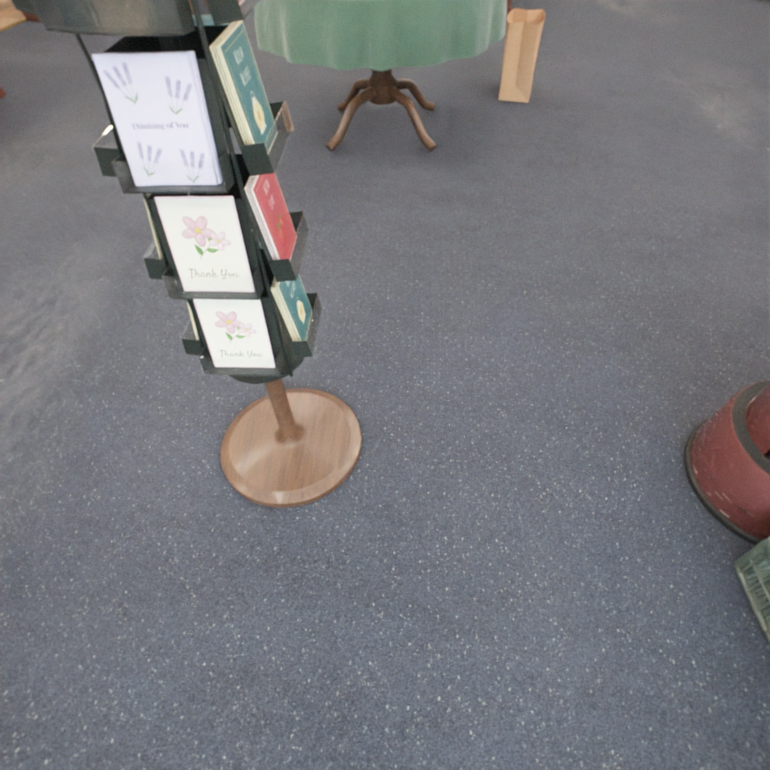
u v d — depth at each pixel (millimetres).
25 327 1853
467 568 1247
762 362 1666
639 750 1001
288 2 2016
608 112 2982
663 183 2431
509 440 1487
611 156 2615
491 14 2185
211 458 1468
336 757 1002
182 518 1348
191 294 902
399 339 1770
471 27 2081
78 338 1807
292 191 2441
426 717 1045
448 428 1518
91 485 1417
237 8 605
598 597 1195
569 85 3269
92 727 1045
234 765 997
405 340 1766
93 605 1203
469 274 1999
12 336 1823
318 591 1219
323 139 2800
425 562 1259
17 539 1314
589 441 1480
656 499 1355
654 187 2407
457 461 1444
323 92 3252
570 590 1207
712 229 2173
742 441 1214
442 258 2070
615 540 1285
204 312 972
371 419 1546
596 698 1058
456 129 2849
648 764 988
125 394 1632
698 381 1619
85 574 1252
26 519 1351
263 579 1240
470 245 2125
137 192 740
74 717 1058
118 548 1296
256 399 1607
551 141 2734
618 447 1464
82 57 3870
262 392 1625
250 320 980
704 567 1232
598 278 1965
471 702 1061
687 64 3510
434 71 3464
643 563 1244
